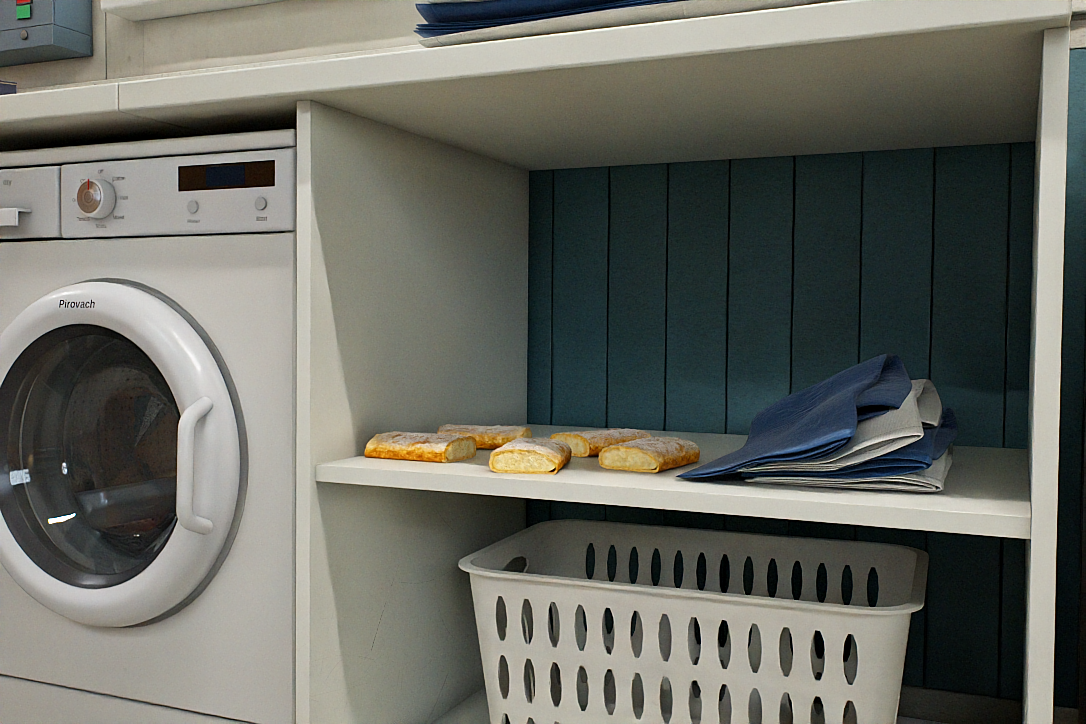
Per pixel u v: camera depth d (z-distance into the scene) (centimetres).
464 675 161.9
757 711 150.9
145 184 137.8
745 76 110.8
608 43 105.8
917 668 157.9
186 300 136.1
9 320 149.0
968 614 154.9
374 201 136.7
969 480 117.6
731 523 168.7
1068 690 149.8
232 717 134.8
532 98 122.2
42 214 145.3
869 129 139.6
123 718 142.5
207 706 136.4
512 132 143.8
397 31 191.6
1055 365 93.0
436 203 151.1
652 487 110.3
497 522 171.1
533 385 182.1
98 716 144.3
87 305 136.6
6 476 146.3
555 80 113.2
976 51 100.3
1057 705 150.5
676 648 122.1
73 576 141.1
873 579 160.1
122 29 217.9
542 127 140.0
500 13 116.2
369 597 137.6
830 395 128.4
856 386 118.9
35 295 146.8
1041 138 93.0
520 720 130.8
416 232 146.3
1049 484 93.4
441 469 122.6
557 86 116.0
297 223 125.2
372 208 136.3
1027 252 150.5
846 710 159.2
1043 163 93.0
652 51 103.9
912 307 156.9
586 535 162.0
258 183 130.4
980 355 153.3
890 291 158.0
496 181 168.2
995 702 153.6
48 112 136.8
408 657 146.8
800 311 163.5
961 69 107.2
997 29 93.0
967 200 153.5
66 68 224.5
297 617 126.7
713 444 151.5
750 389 166.9
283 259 129.7
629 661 124.4
